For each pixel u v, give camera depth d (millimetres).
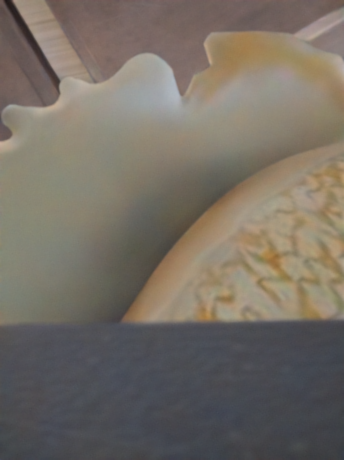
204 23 630
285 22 628
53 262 140
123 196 138
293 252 119
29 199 134
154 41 630
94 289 145
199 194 143
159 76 132
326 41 829
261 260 119
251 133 140
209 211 132
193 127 136
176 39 630
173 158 137
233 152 140
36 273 139
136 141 133
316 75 138
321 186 127
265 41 137
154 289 126
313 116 141
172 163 137
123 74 131
